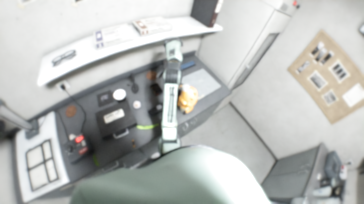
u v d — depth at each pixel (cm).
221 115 199.5
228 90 115.8
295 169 108.4
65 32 44.3
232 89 148.8
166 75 52.9
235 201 6.5
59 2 31.2
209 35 111.9
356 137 60.3
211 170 9.0
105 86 91.9
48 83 54.5
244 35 84.3
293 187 86.2
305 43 86.4
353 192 44.9
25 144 46.1
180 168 9.4
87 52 48.7
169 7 74.1
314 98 96.9
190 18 87.4
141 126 81.1
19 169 35.6
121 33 54.3
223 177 8.5
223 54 109.6
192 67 123.1
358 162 57.2
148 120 85.1
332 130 85.7
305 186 73.5
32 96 48.8
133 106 88.4
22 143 45.2
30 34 29.5
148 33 62.5
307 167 92.7
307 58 90.2
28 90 44.4
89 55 47.8
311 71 91.5
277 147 162.1
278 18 66.4
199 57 138.1
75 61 44.4
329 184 58.6
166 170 9.5
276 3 54.1
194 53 132.7
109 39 50.3
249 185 8.5
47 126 59.9
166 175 8.8
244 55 92.6
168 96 55.1
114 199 5.1
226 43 101.2
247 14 73.6
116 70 89.7
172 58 58.1
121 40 54.7
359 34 39.5
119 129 70.9
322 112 93.2
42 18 29.8
